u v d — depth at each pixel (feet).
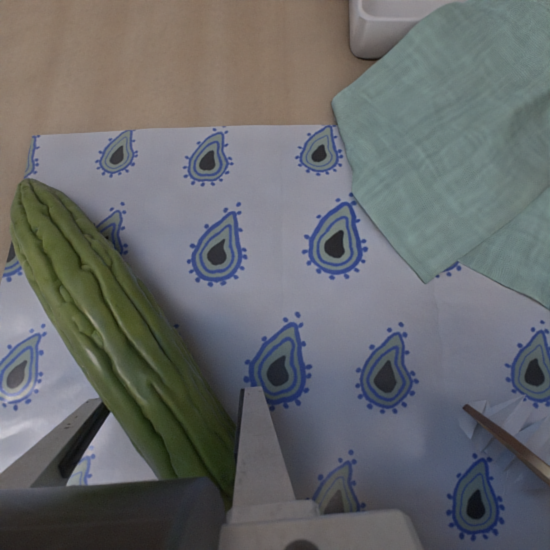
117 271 0.401
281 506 0.232
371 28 0.533
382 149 0.490
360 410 0.435
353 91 0.544
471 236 0.480
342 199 0.522
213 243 0.512
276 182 0.535
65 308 0.364
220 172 0.545
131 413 0.341
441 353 0.453
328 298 0.480
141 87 0.604
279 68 0.602
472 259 0.482
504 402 0.418
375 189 0.480
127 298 0.382
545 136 0.520
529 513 0.395
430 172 0.493
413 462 0.419
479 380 0.441
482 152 0.496
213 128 0.569
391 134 0.500
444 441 0.423
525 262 0.468
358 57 0.594
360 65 0.596
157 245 0.514
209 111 0.582
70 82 0.615
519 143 0.516
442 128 0.503
